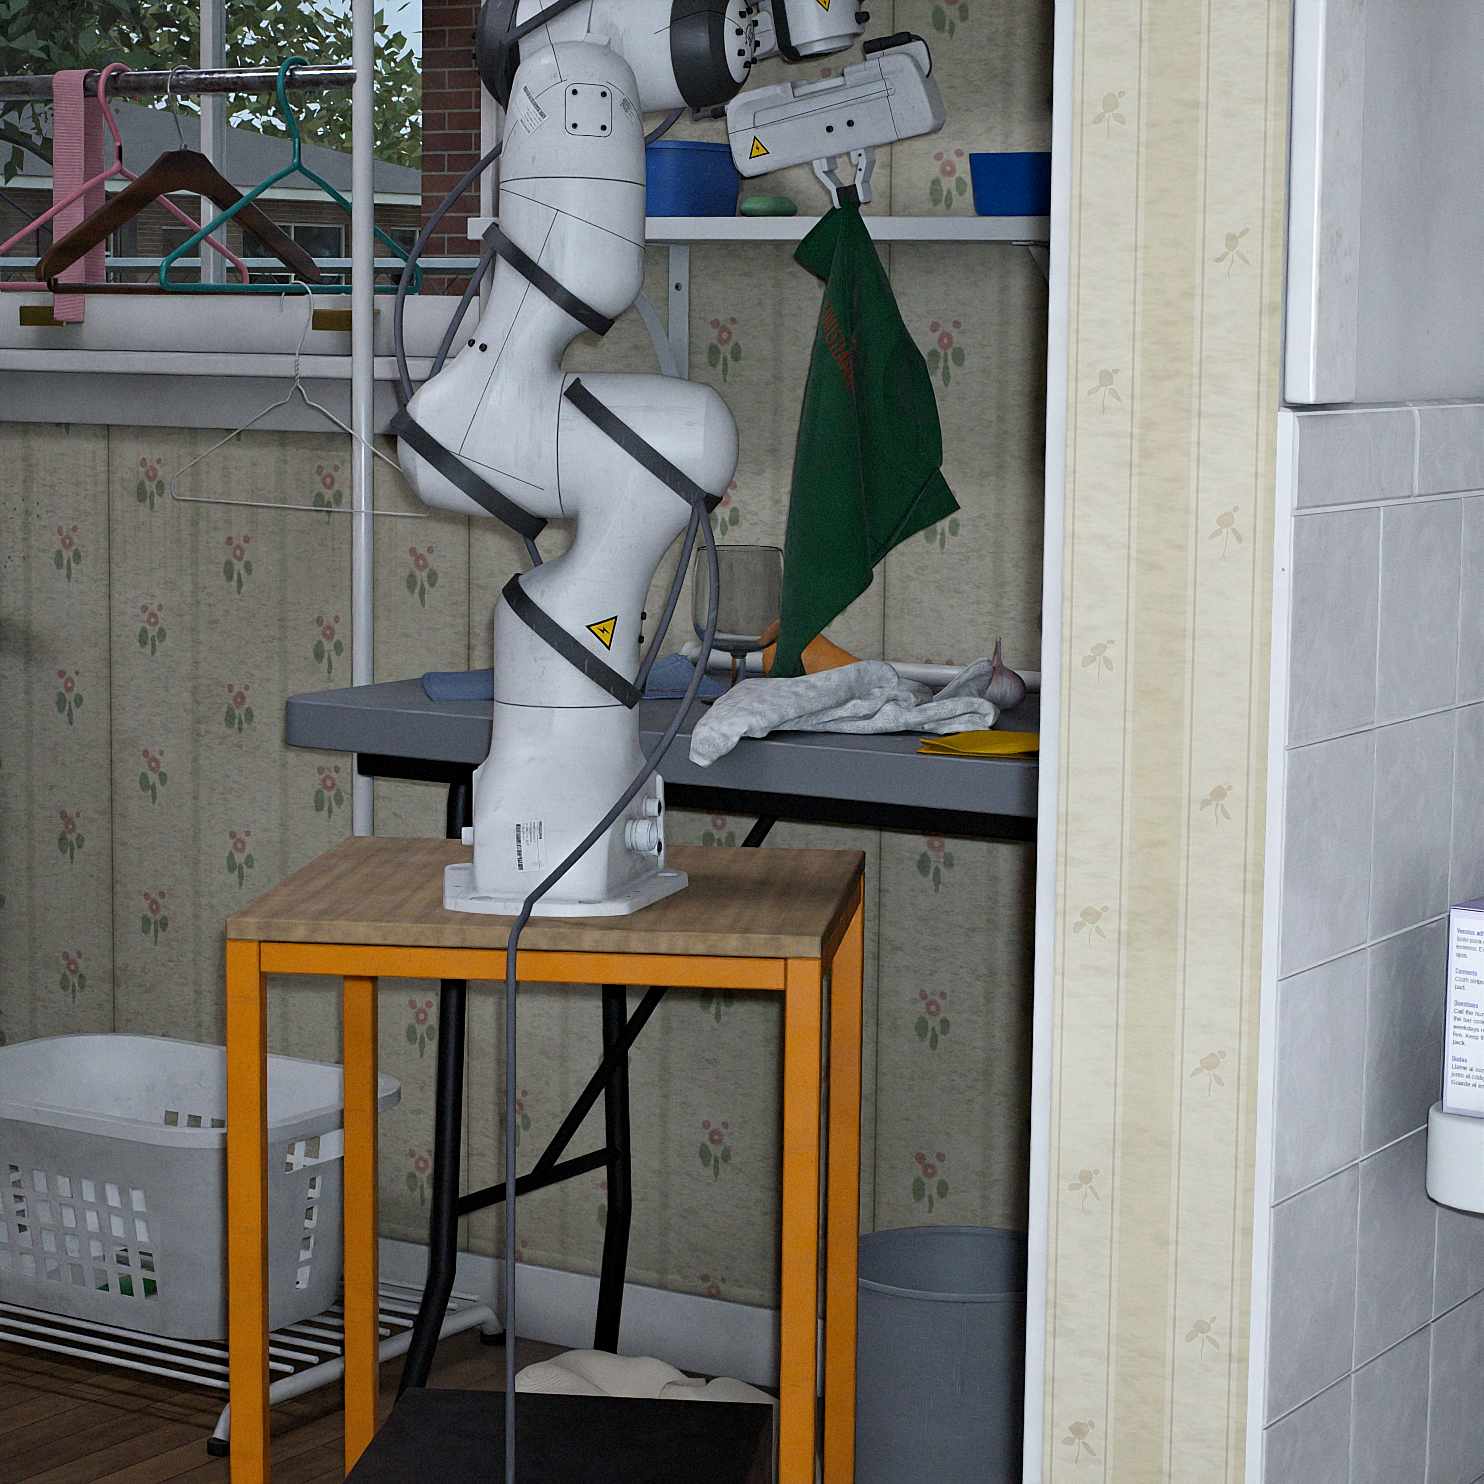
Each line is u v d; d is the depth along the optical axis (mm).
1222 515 1688
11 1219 3808
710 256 3703
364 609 3637
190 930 4170
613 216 2653
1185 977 1722
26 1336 3939
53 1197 3764
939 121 3165
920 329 3581
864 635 3650
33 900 4298
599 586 2663
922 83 3152
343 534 3993
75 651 4223
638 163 2673
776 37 3171
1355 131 1681
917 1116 3673
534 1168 3597
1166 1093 1733
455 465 2657
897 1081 3681
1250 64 1658
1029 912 3581
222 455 4075
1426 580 1818
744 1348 3800
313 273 3899
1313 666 1702
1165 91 1682
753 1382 3798
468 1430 2833
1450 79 1822
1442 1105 1800
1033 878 3575
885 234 3352
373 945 2562
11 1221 3809
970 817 3086
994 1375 3192
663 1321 3852
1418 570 1808
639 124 2679
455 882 2679
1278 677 1681
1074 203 1712
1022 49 3491
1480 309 1882
